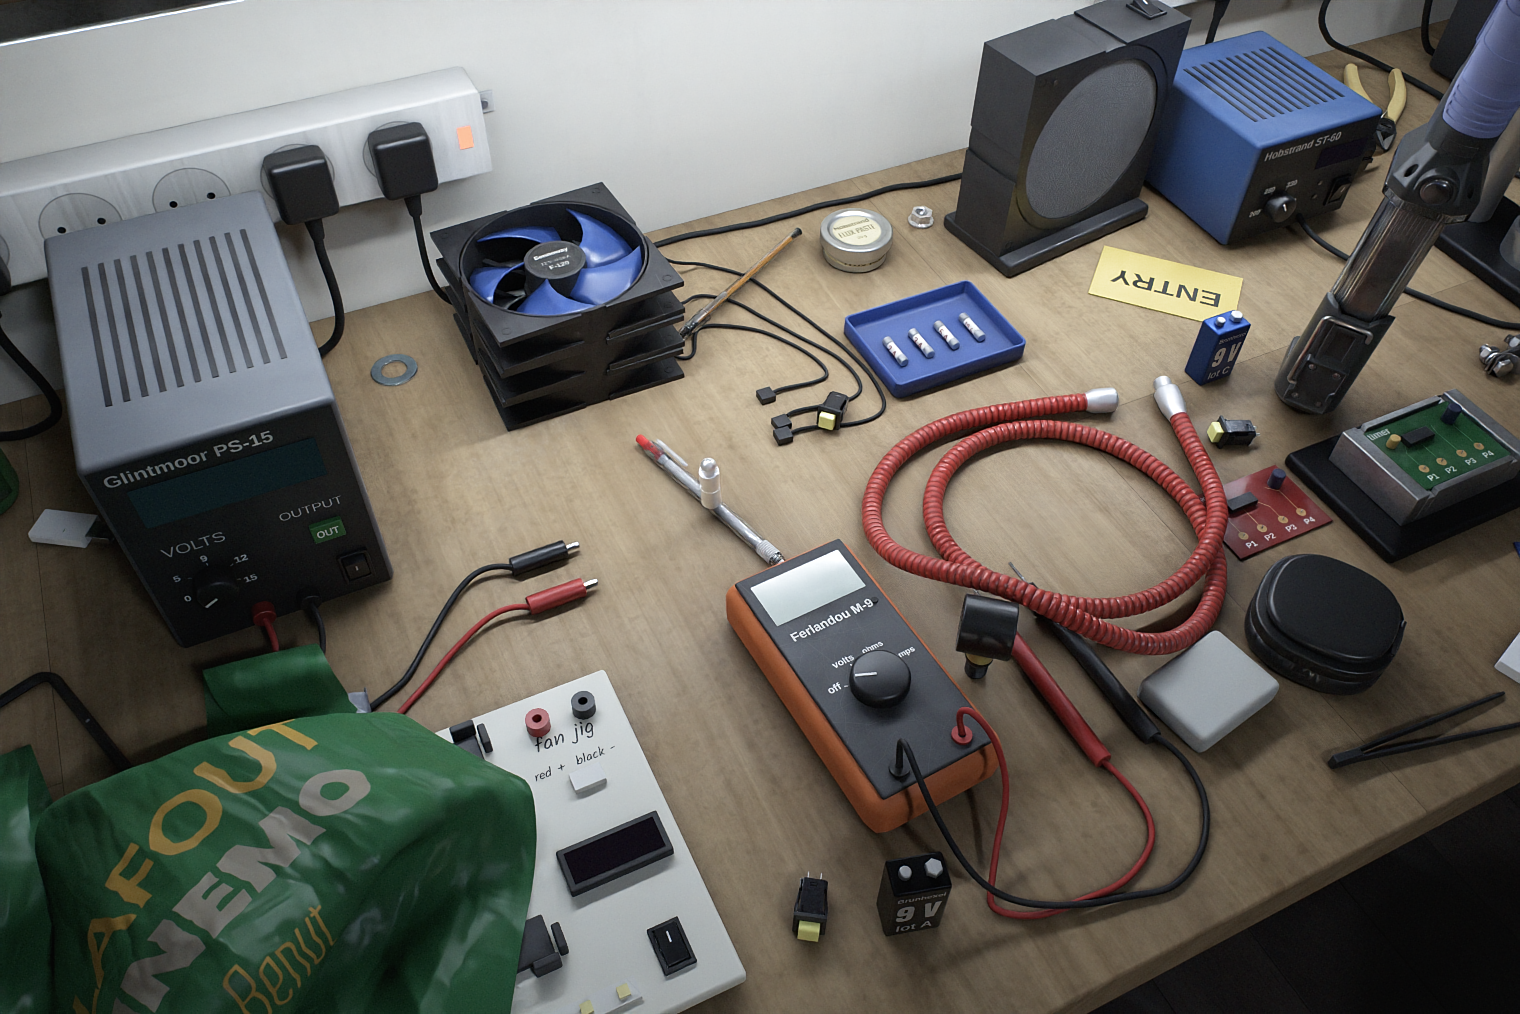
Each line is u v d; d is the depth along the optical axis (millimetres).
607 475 733
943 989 533
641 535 703
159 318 604
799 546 699
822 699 591
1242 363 810
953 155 970
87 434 550
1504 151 857
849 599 632
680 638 655
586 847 555
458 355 803
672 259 875
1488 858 1498
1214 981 1392
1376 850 599
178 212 663
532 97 783
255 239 648
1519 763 613
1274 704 633
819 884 552
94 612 660
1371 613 633
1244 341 825
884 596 634
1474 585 688
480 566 686
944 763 569
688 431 759
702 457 745
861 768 568
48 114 663
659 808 575
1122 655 652
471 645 650
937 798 574
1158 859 575
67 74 654
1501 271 861
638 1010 513
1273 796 598
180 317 604
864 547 699
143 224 655
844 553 652
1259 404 784
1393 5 1093
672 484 729
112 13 478
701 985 521
